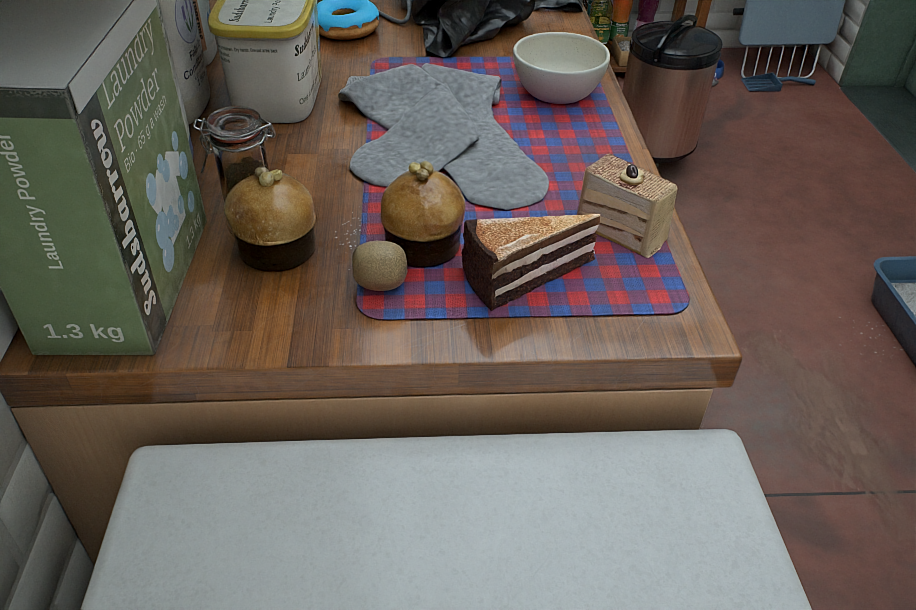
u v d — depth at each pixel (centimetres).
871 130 281.9
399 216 70.9
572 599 56.5
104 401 66.1
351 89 96.1
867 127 283.5
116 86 57.3
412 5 114.9
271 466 64.5
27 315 62.2
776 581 57.9
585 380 67.5
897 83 305.3
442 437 67.4
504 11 114.1
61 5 59.1
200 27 101.7
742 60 323.5
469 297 71.4
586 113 97.7
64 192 54.7
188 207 73.6
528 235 69.1
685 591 57.2
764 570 58.6
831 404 184.4
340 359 65.4
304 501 62.1
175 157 70.0
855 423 180.3
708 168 261.1
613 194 75.2
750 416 181.3
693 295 72.5
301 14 89.7
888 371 193.0
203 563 58.0
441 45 108.2
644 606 56.2
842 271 221.7
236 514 61.1
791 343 199.6
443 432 71.2
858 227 237.7
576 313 70.0
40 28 55.9
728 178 256.7
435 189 70.8
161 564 57.9
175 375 64.5
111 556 58.3
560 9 122.2
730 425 179.1
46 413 66.6
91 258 58.5
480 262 68.5
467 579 57.5
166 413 67.5
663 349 67.1
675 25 227.8
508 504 62.3
